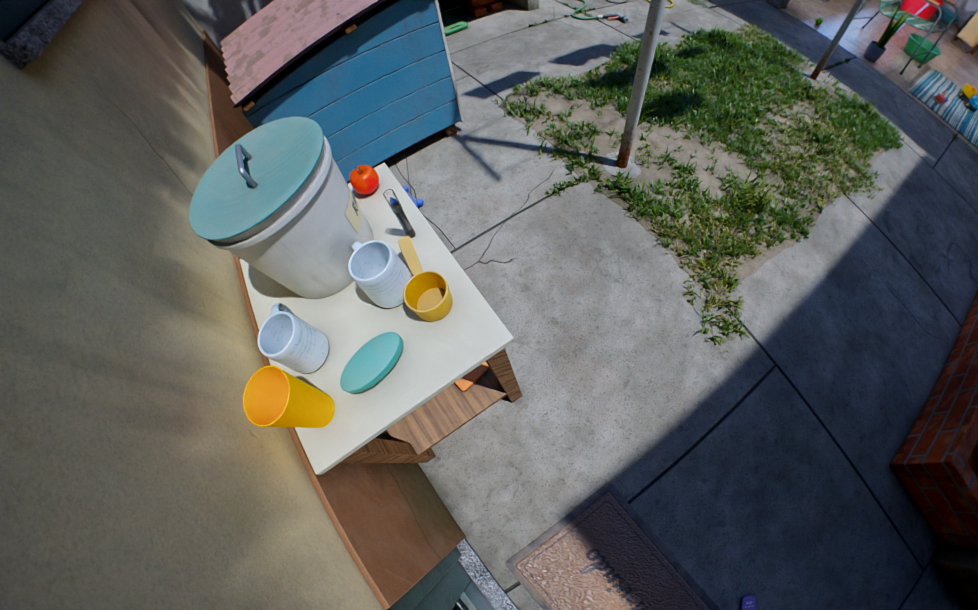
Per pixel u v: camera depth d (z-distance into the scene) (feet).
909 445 3.091
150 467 0.781
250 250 1.332
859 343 3.705
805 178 4.642
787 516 3.076
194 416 1.092
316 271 1.684
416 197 4.490
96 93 1.154
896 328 3.767
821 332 3.764
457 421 2.957
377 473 2.365
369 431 1.679
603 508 3.167
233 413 1.342
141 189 1.327
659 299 3.922
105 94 1.228
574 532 3.095
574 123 4.948
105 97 1.222
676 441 3.395
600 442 3.412
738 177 4.590
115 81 1.353
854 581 2.764
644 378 3.621
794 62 5.917
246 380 1.585
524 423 3.487
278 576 1.009
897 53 6.871
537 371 3.664
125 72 1.489
